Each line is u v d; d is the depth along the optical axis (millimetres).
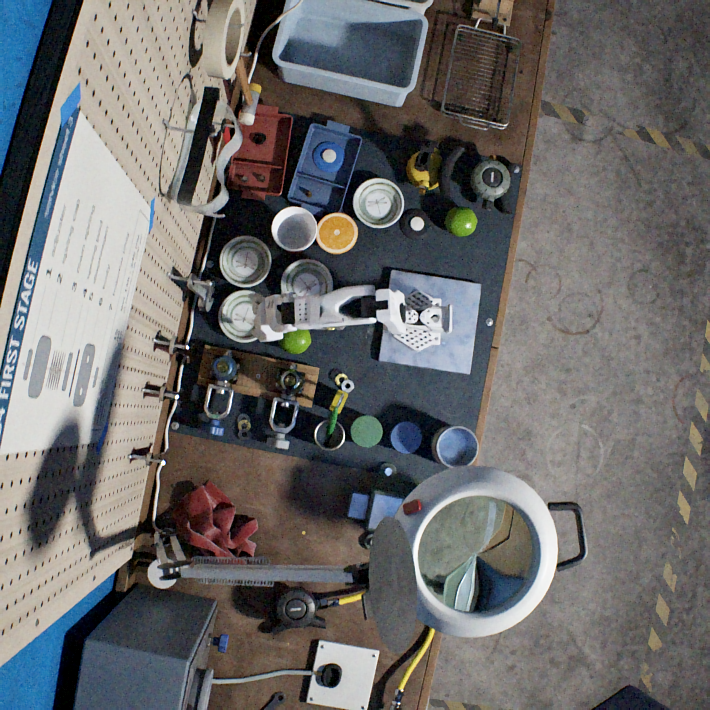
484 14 1601
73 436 885
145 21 817
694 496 2494
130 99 834
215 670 1495
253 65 1547
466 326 1553
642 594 2461
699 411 2514
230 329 1528
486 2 1573
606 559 2462
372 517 1423
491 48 1617
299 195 1562
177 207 1209
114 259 911
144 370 1216
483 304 1574
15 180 614
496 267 1581
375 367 1552
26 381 696
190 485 1518
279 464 1531
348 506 1474
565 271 2518
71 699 1220
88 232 791
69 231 731
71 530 957
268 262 1532
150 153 973
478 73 1611
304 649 1509
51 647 1048
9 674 872
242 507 1521
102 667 1099
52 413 791
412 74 1493
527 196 2528
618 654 2443
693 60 2603
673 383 2515
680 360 2522
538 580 873
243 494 1523
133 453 1252
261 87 1580
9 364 647
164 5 873
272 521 1522
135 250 1001
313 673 1488
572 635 2439
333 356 1549
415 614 837
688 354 2525
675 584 2470
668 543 2478
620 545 2468
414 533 868
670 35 2604
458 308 1555
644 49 2593
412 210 1574
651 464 2492
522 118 1609
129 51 789
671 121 2580
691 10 2618
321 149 1567
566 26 2580
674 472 2495
